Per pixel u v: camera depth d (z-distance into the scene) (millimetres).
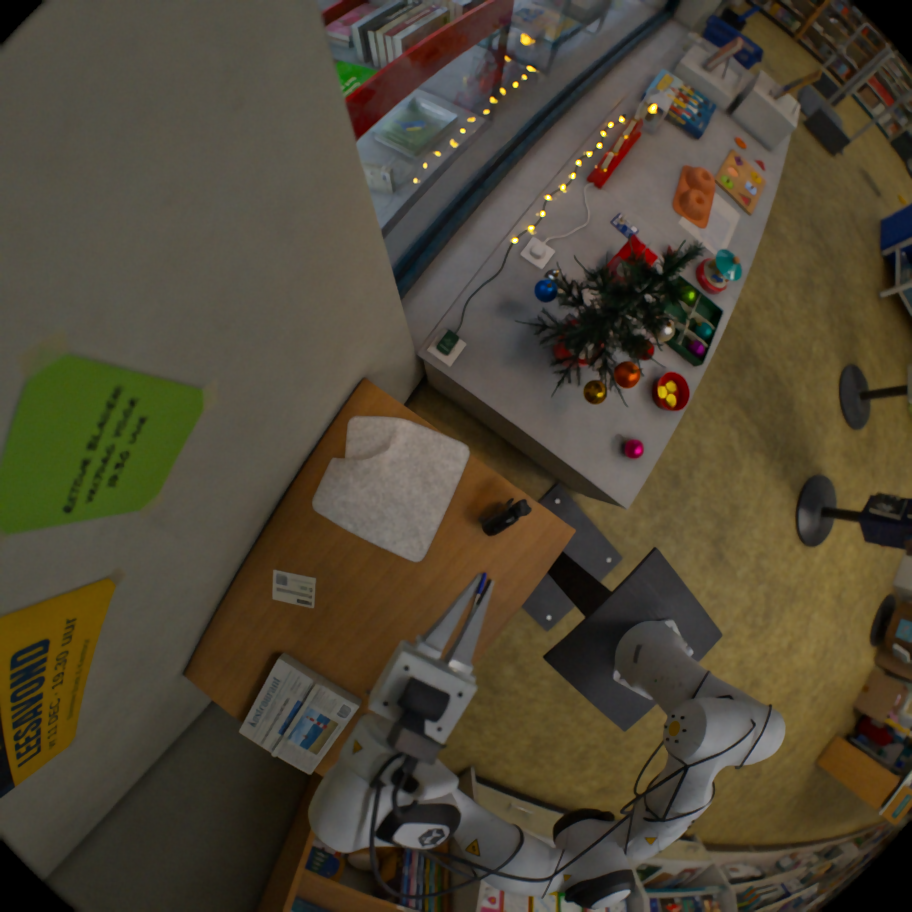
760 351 1578
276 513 783
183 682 822
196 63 119
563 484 1551
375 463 769
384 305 643
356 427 786
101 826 516
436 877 933
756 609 1548
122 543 323
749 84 1058
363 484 783
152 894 403
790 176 1617
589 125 1133
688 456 1561
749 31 1677
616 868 353
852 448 1576
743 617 1546
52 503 203
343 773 328
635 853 384
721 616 1545
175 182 169
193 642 739
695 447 1562
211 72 131
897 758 912
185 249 214
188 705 1023
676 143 1138
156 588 446
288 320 405
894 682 1262
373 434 787
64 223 118
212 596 706
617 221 1119
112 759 517
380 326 695
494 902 817
